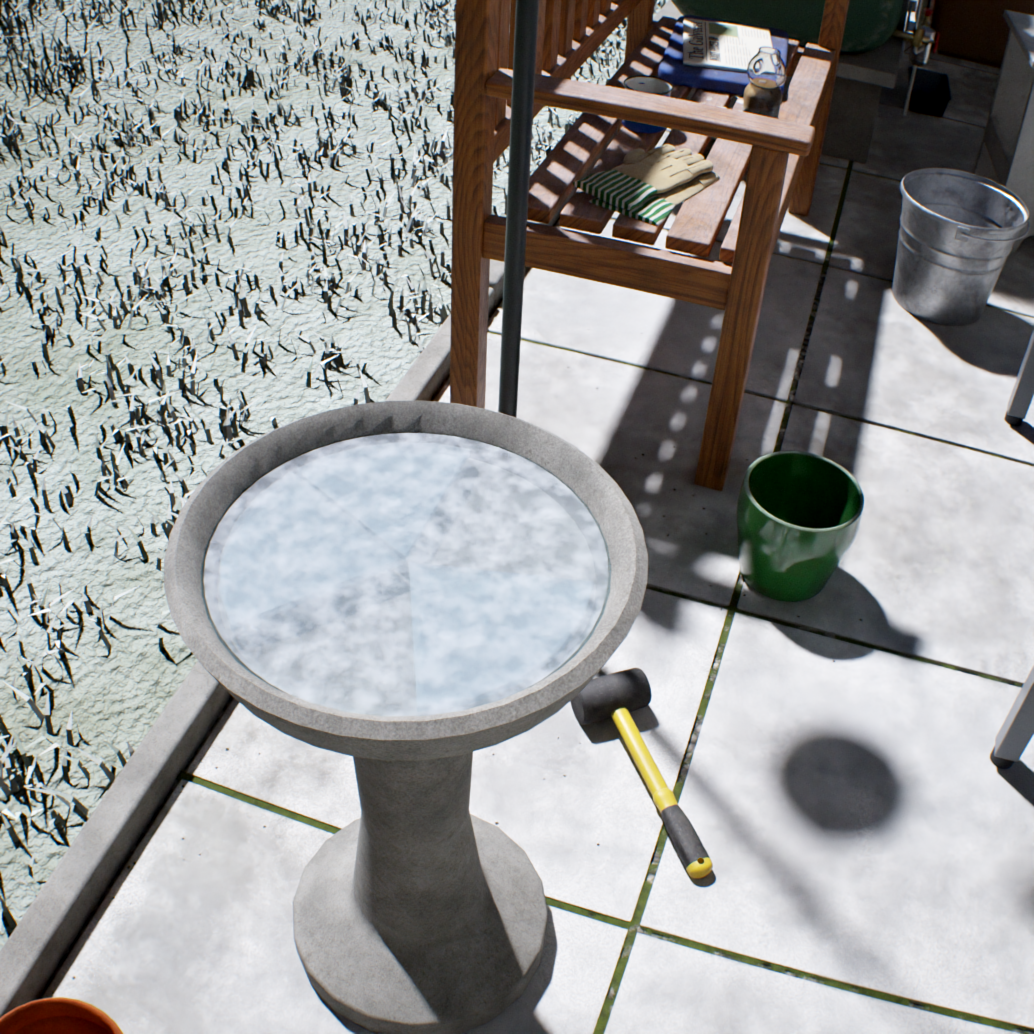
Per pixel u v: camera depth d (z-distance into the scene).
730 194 1.854
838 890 1.401
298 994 1.270
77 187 2.680
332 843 1.369
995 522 1.936
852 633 1.731
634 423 2.090
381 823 1.113
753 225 1.634
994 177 2.888
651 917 1.368
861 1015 1.273
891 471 2.025
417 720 0.793
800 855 1.439
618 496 0.973
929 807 1.497
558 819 1.470
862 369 2.259
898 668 1.682
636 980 1.305
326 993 1.241
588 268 1.783
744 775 1.532
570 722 1.588
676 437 2.065
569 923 1.359
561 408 2.113
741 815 1.484
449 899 1.199
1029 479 2.029
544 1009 1.273
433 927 1.215
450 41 3.568
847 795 1.511
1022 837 1.461
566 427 2.072
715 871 1.419
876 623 1.748
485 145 1.701
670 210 1.790
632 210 1.772
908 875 1.418
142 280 2.361
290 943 1.319
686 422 2.099
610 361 2.247
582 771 1.528
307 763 1.515
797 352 2.293
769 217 1.617
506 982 1.249
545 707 0.817
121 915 1.328
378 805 1.092
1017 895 1.394
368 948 1.237
